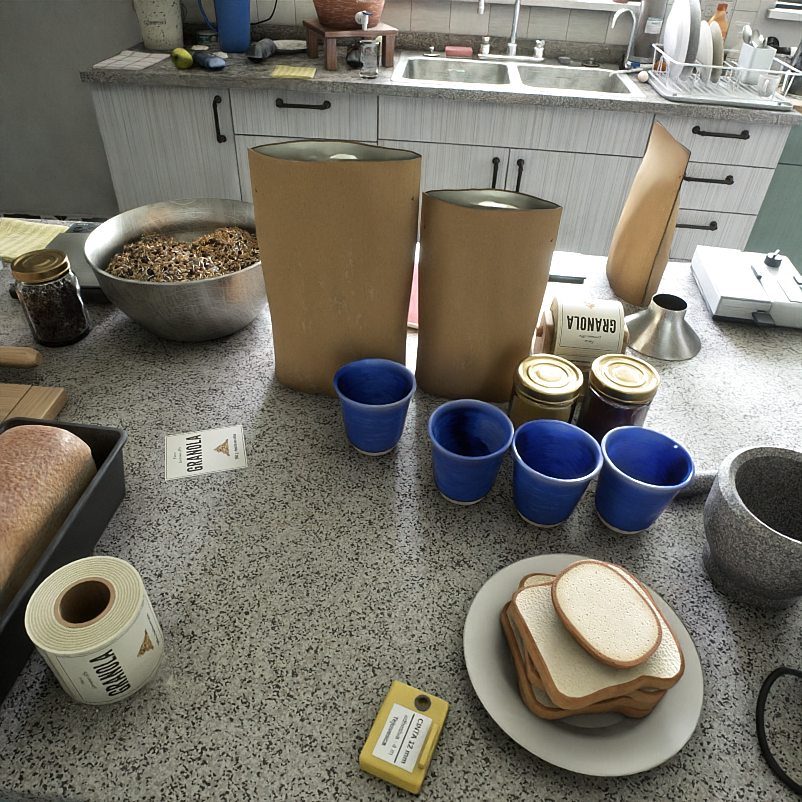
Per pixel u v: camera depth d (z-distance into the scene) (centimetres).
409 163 61.0
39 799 43.0
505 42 240.5
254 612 53.9
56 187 295.1
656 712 46.6
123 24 248.4
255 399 75.9
